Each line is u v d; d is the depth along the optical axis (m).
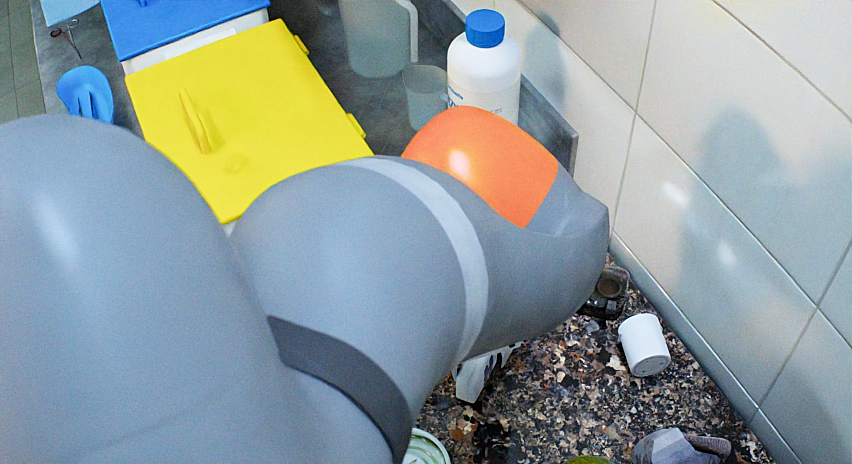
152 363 0.230
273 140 0.963
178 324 0.240
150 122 0.988
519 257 0.492
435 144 0.579
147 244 0.242
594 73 0.955
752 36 0.686
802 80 0.650
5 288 0.218
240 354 0.259
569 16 0.953
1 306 0.217
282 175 0.927
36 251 0.221
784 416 0.847
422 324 0.383
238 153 0.950
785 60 0.661
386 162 0.455
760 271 0.804
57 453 0.214
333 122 0.981
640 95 0.887
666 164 0.892
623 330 0.923
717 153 0.801
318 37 1.322
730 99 0.750
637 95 0.893
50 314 0.218
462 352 0.445
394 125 1.187
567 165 1.083
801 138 0.679
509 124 0.605
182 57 1.070
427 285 0.394
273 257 0.383
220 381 0.247
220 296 0.260
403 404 0.354
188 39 1.121
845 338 0.711
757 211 0.775
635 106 0.905
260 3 1.145
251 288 0.290
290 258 0.379
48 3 1.438
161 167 0.272
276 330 0.345
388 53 1.292
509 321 0.500
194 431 0.234
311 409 0.302
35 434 0.213
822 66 0.620
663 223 0.943
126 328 0.227
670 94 0.835
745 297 0.845
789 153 0.701
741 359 0.892
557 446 0.870
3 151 0.236
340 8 1.343
